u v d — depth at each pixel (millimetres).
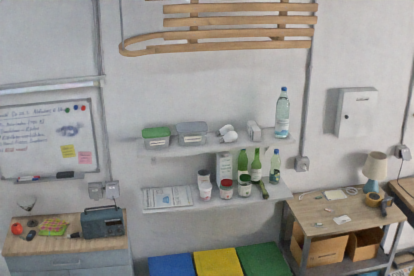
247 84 2346
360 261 2665
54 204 2461
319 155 2647
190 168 2518
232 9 1862
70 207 2490
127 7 2041
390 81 2504
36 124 2210
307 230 2388
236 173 2592
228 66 2279
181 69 2240
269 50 2279
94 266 2300
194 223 2704
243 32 1944
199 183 2474
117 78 2196
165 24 1855
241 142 2315
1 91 2032
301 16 1936
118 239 2293
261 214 2771
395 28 2348
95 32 2048
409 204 2597
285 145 2567
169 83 2262
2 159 2259
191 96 2318
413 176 2895
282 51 2295
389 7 2281
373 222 2430
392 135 2691
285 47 2029
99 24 2034
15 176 2320
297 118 2499
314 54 2335
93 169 2394
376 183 2674
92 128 2279
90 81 2113
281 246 2838
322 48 2327
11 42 1998
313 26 2240
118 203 2537
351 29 2305
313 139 2585
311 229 2395
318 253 2592
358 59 2397
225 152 2436
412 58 2459
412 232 3171
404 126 2661
